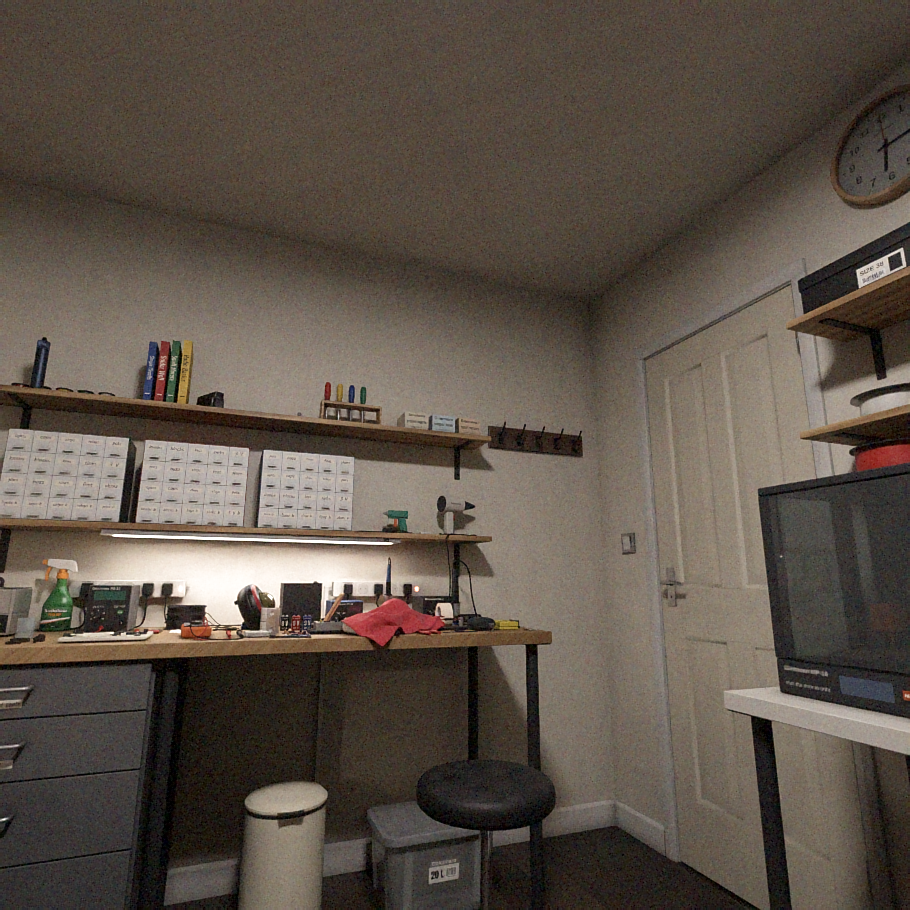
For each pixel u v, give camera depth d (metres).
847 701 1.136
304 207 2.241
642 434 2.507
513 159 1.982
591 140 1.896
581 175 2.058
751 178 2.070
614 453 2.703
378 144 1.917
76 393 1.876
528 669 1.872
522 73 1.649
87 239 2.159
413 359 2.559
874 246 1.432
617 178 2.072
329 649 1.619
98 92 1.722
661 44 1.559
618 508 2.641
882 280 1.383
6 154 1.975
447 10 1.469
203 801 1.945
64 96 1.738
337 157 1.977
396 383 2.506
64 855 1.330
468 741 2.256
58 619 1.805
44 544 1.922
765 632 1.882
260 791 1.775
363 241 2.462
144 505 1.893
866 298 1.441
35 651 1.374
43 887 1.306
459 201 2.201
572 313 2.942
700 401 2.242
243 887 1.669
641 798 2.350
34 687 1.370
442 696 2.311
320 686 2.137
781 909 1.162
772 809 1.200
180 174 2.065
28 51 1.592
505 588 2.505
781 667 1.273
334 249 2.522
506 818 1.205
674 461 2.349
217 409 2.028
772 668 1.852
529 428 2.711
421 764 2.229
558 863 2.126
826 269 1.546
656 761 2.288
